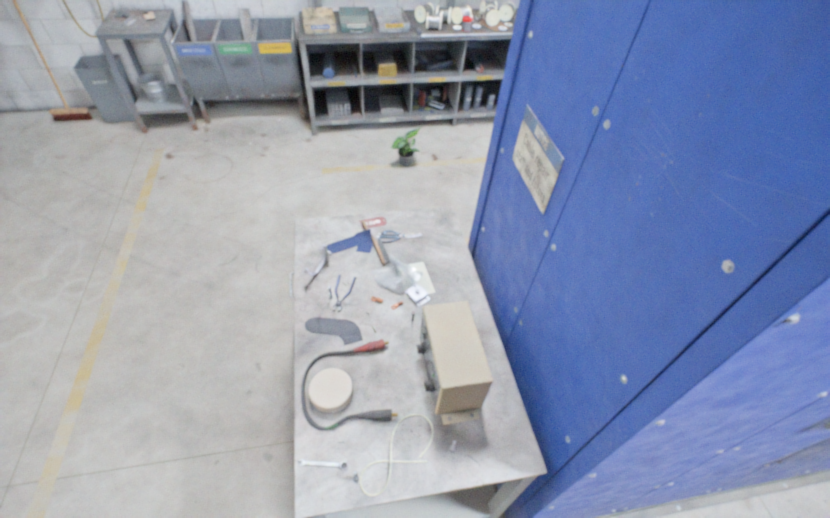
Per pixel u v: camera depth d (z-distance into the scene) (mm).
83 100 4187
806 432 1382
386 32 3625
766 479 2123
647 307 937
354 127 4252
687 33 762
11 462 2148
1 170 3588
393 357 1645
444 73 3968
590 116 1072
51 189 3465
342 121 4079
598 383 1158
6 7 3540
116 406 2353
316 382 1518
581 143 1123
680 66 784
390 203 3542
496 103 4373
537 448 1448
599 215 1076
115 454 2194
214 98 4011
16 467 2134
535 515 1710
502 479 1379
